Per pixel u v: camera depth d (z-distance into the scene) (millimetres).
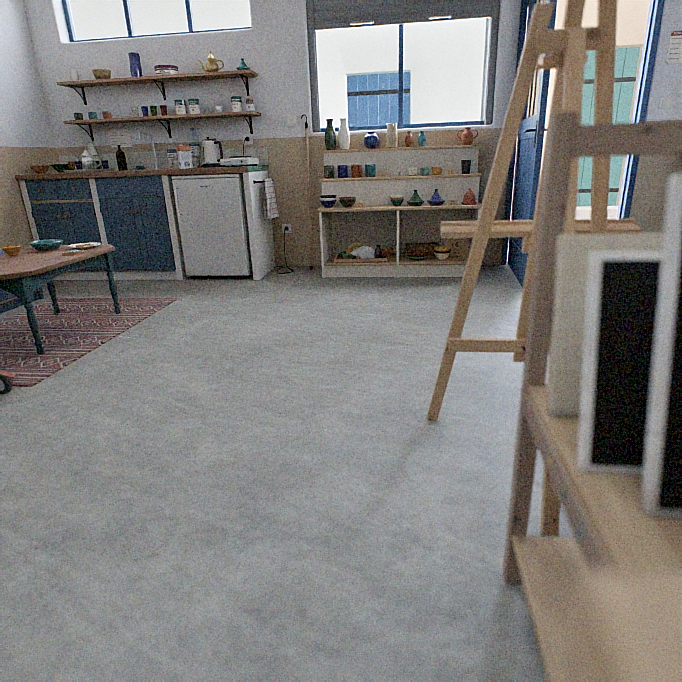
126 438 1770
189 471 1565
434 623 1025
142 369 2370
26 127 4172
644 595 186
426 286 3696
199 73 3937
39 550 1262
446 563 1175
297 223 4453
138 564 1206
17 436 1810
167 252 4110
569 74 1113
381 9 3820
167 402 2028
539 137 3146
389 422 1811
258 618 1051
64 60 4233
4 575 1188
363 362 2355
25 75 4153
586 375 661
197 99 4069
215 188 3853
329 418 1855
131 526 1334
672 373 563
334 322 2953
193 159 4153
